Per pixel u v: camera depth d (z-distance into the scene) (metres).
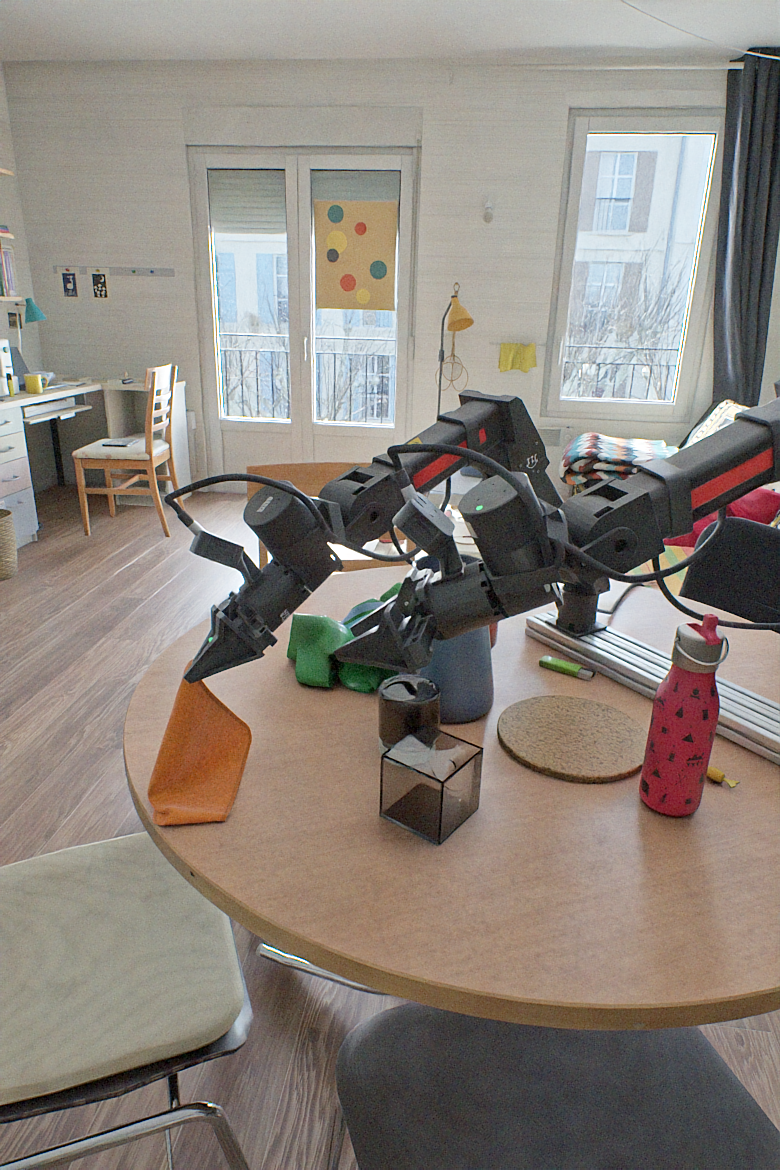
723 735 0.954
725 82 3.941
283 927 0.647
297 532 0.749
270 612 0.772
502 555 0.606
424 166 4.258
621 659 1.097
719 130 4.022
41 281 4.763
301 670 1.045
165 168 4.435
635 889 0.700
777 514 2.960
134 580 3.489
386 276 4.520
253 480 0.732
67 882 1.062
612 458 3.929
